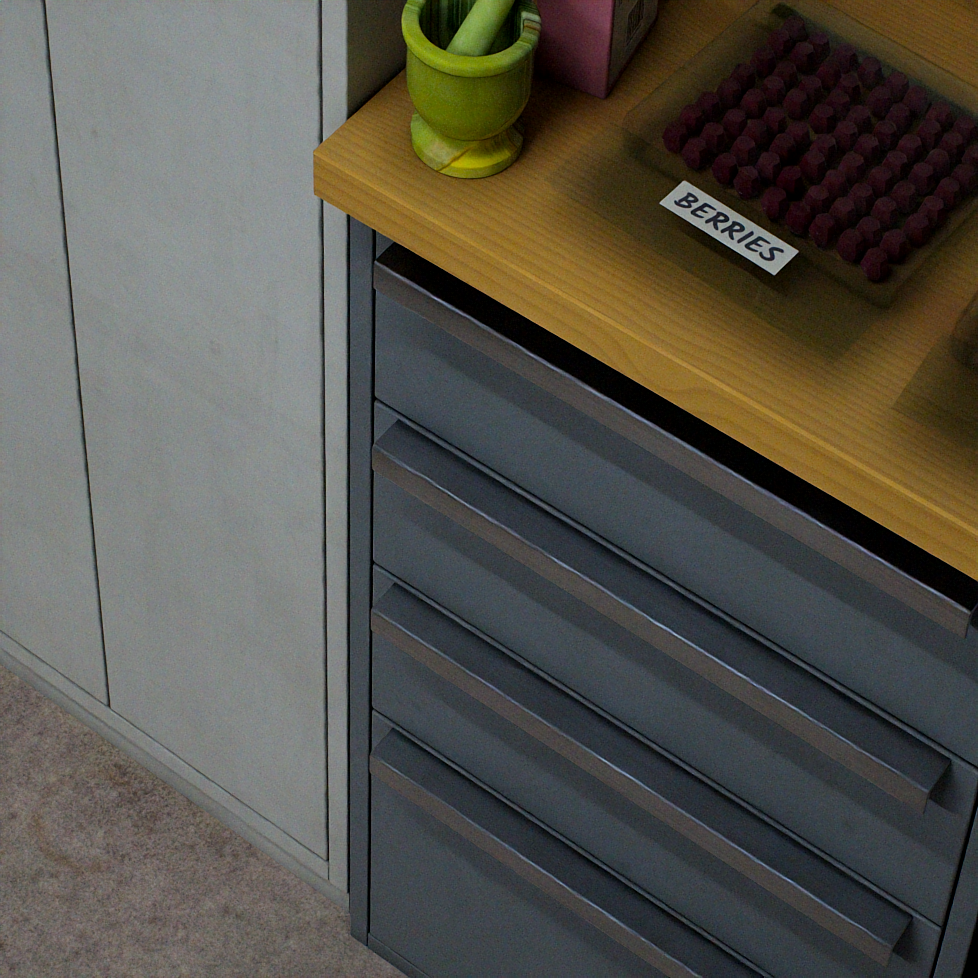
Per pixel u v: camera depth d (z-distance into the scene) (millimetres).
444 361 1940
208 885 2541
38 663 2633
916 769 1817
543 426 1909
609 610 1920
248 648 2360
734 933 2105
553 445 1913
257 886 2543
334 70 1856
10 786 2607
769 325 1750
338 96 1869
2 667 2704
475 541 2038
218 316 2109
